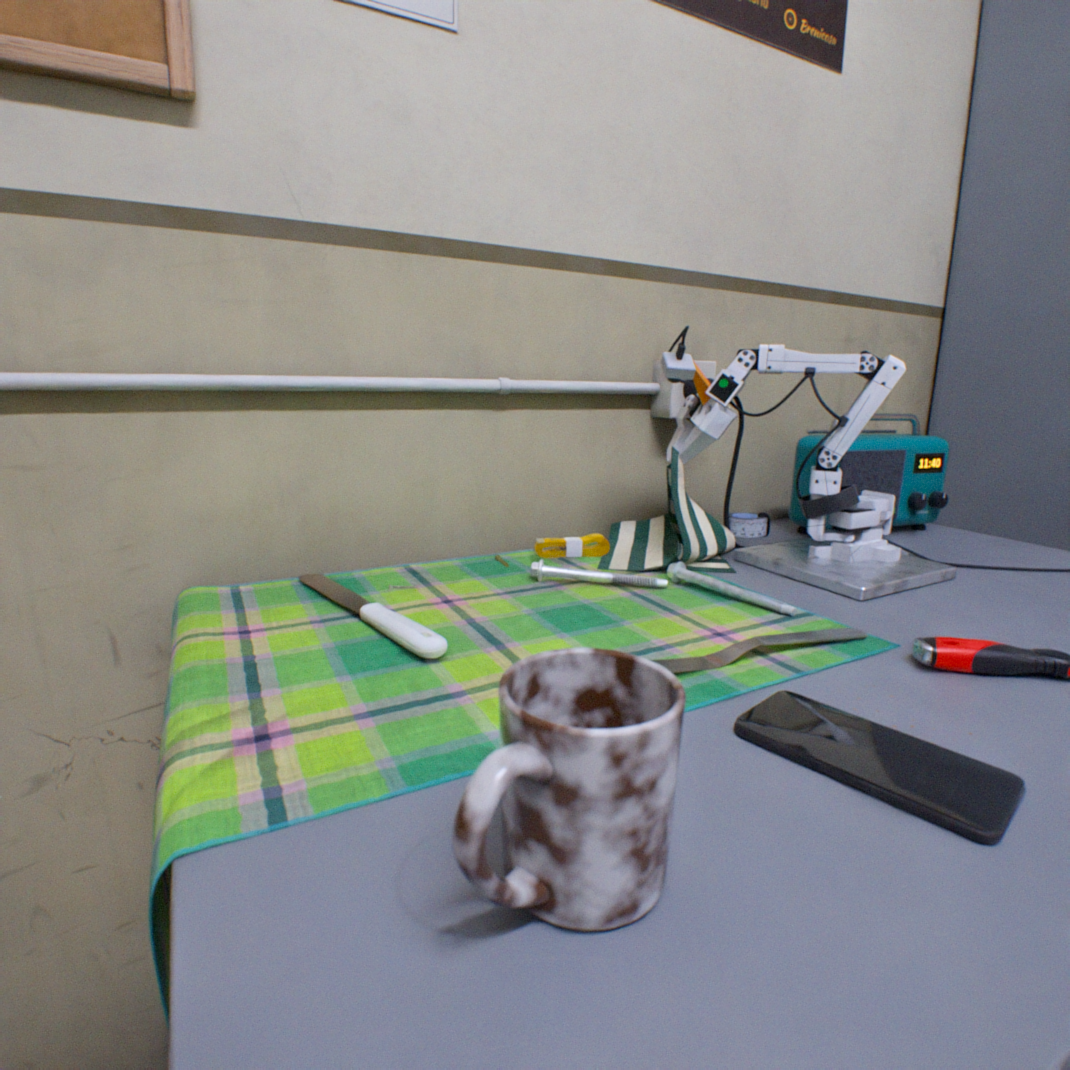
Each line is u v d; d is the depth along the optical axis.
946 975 0.239
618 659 0.304
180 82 0.577
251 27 0.612
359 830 0.317
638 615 0.624
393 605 0.640
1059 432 1.072
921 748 0.381
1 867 0.656
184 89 0.580
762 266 0.988
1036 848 0.308
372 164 0.691
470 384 0.778
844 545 0.773
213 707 0.428
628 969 0.242
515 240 0.788
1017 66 1.066
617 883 0.252
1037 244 1.072
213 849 0.301
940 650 0.501
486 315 0.790
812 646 0.554
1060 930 0.259
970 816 0.319
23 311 0.574
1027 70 1.053
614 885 0.251
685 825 0.325
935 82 1.095
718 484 1.038
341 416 0.732
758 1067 0.206
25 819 0.658
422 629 0.525
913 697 0.464
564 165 0.798
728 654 0.522
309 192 0.668
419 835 0.314
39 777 0.657
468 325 0.782
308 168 0.662
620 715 0.309
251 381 0.662
